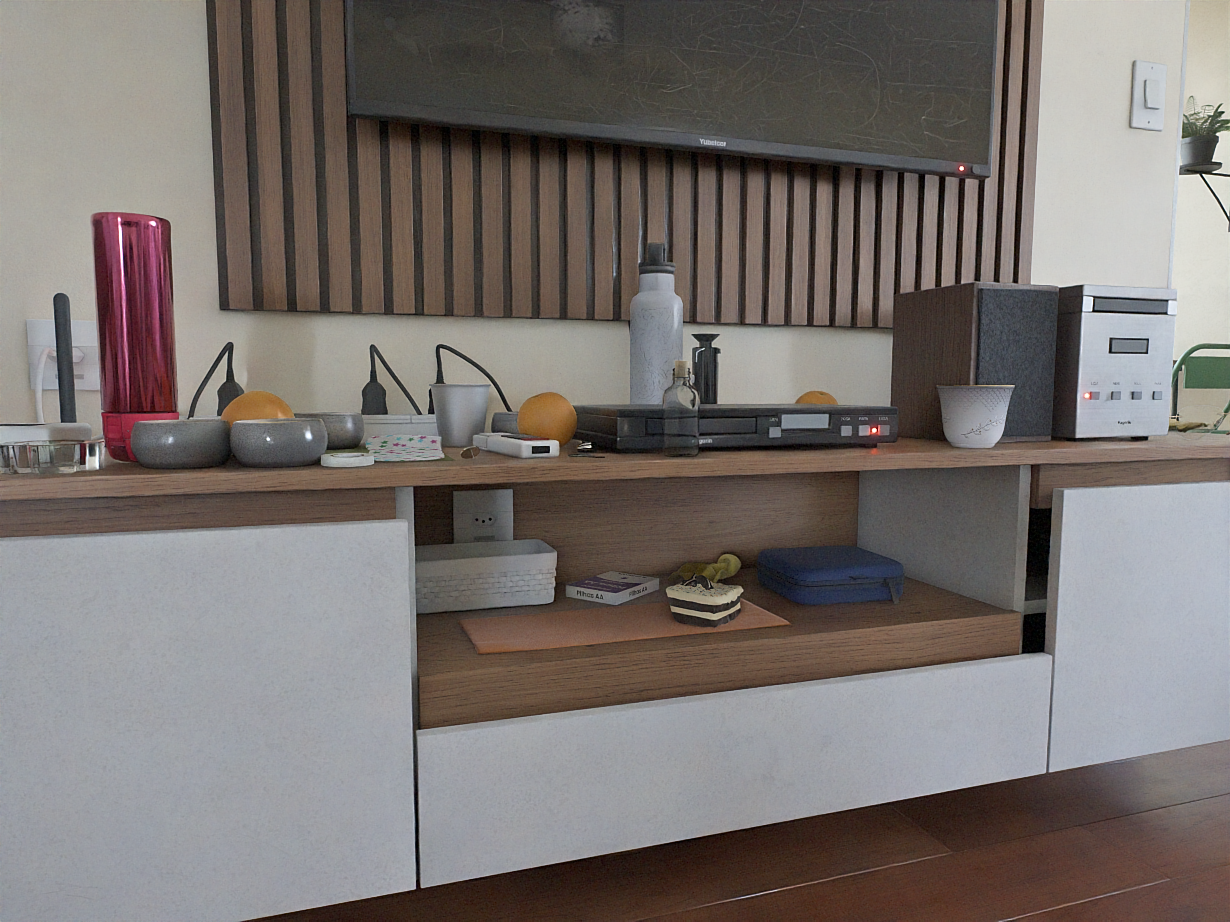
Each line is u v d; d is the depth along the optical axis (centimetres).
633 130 114.2
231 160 105.6
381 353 116.2
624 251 123.1
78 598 70.4
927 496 125.7
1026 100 143.6
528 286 119.1
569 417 98.0
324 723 77.8
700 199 126.2
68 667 70.6
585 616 106.7
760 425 97.5
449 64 105.7
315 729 77.6
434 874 82.5
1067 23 147.9
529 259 118.8
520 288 118.8
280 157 107.4
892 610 111.0
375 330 115.6
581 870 110.6
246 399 83.9
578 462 83.4
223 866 76.1
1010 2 141.0
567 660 89.7
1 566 68.4
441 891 105.9
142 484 71.1
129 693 72.3
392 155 111.7
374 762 79.6
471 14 106.0
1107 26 150.7
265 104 106.2
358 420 99.0
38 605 69.5
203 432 75.6
